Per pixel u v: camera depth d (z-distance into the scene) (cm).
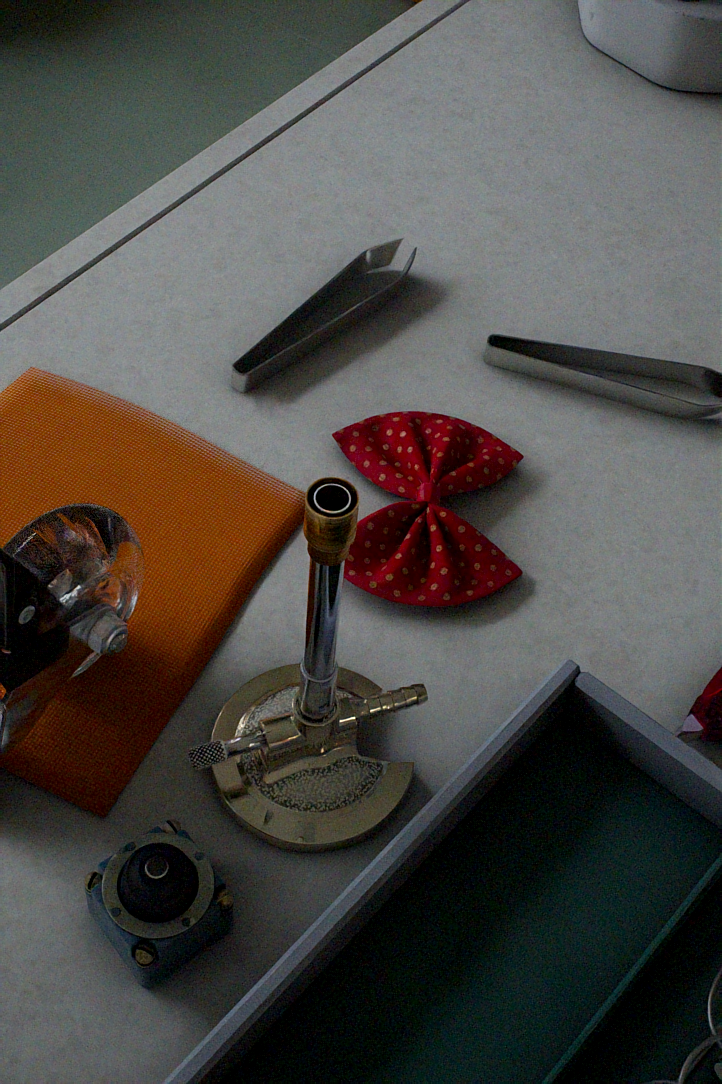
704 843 55.1
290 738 54.1
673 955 52.3
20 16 229.9
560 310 72.7
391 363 69.8
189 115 217.8
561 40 86.3
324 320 71.3
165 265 72.9
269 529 63.2
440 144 79.9
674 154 80.6
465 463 65.6
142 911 49.7
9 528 62.4
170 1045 50.0
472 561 62.1
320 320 71.2
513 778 56.2
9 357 68.5
